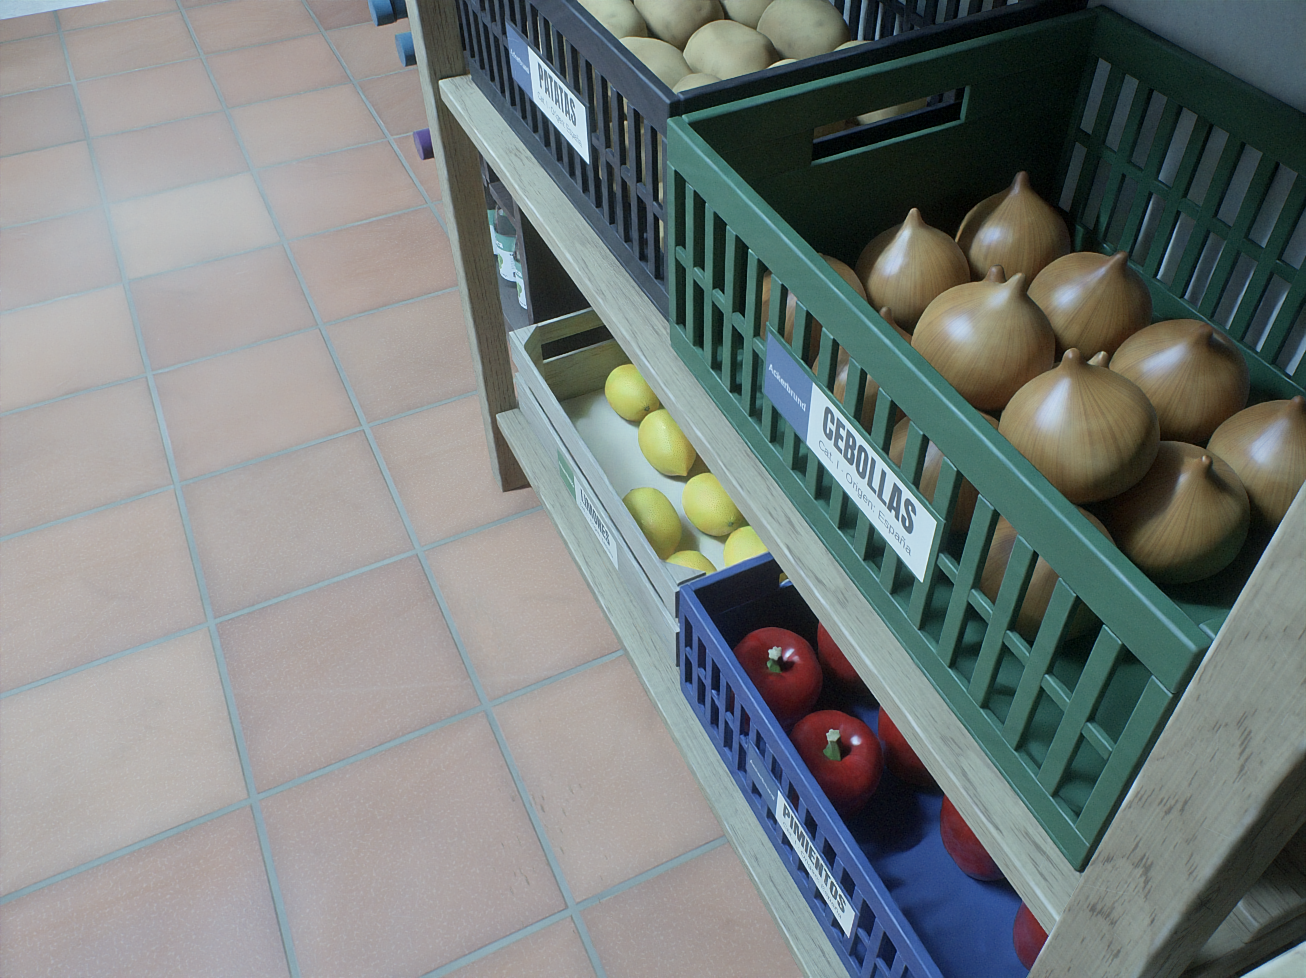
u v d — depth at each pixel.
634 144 0.700
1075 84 0.731
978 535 0.463
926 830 0.919
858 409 0.528
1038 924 0.785
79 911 1.033
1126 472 0.530
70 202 1.874
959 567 0.486
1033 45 0.688
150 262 1.749
